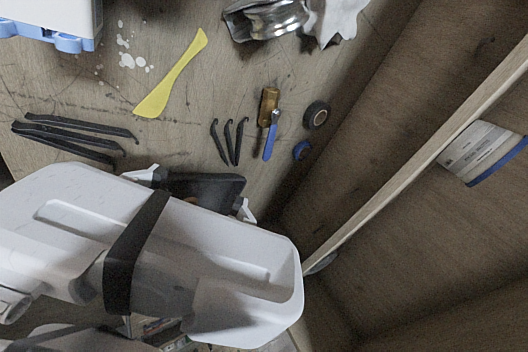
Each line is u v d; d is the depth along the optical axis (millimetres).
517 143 199
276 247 140
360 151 505
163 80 231
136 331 1243
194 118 295
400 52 411
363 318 511
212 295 84
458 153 240
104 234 94
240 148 375
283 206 753
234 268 113
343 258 559
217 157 380
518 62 165
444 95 355
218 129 334
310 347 451
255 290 104
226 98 300
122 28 179
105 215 101
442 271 369
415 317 408
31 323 1737
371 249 491
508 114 287
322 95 417
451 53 340
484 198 317
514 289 270
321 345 464
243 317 85
